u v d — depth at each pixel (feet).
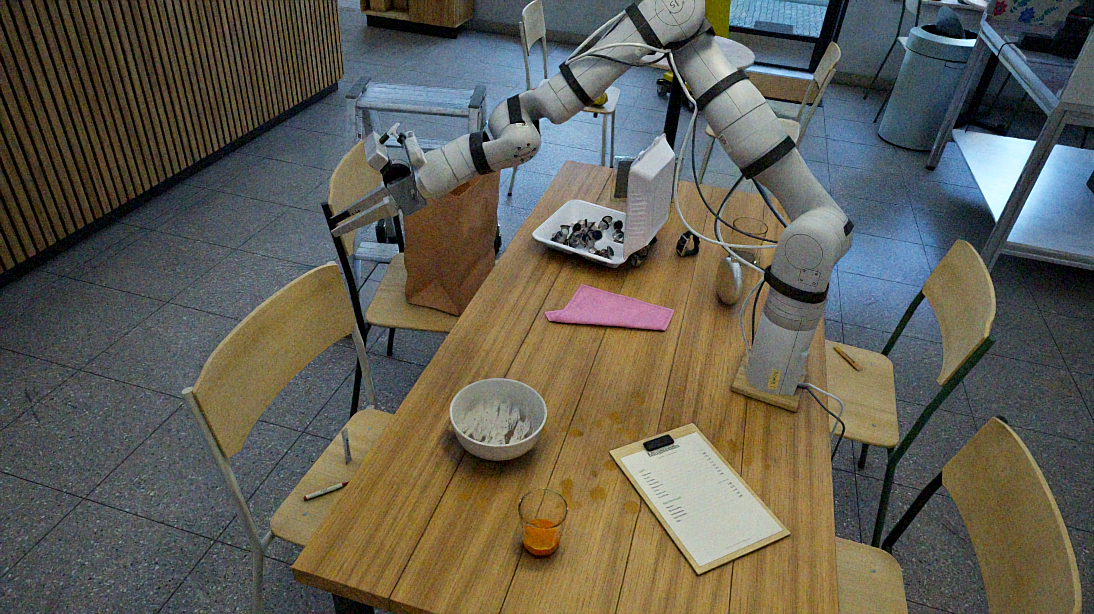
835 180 12.605
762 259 5.429
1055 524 3.229
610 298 4.863
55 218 8.821
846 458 7.126
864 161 13.397
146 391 7.257
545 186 11.667
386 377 7.661
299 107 13.545
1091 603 5.954
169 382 7.385
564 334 4.510
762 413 4.034
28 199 8.463
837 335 8.817
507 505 3.397
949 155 13.919
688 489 3.526
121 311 8.290
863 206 11.825
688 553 3.225
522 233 5.515
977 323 4.733
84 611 5.339
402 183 3.776
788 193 3.737
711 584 3.122
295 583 5.635
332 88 14.507
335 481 4.630
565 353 4.356
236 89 11.503
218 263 9.228
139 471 6.430
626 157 5.751
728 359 4.411
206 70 10.767
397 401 7.374
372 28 18.533
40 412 6.932
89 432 6.765
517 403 3.811
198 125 10.853
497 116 3.831
